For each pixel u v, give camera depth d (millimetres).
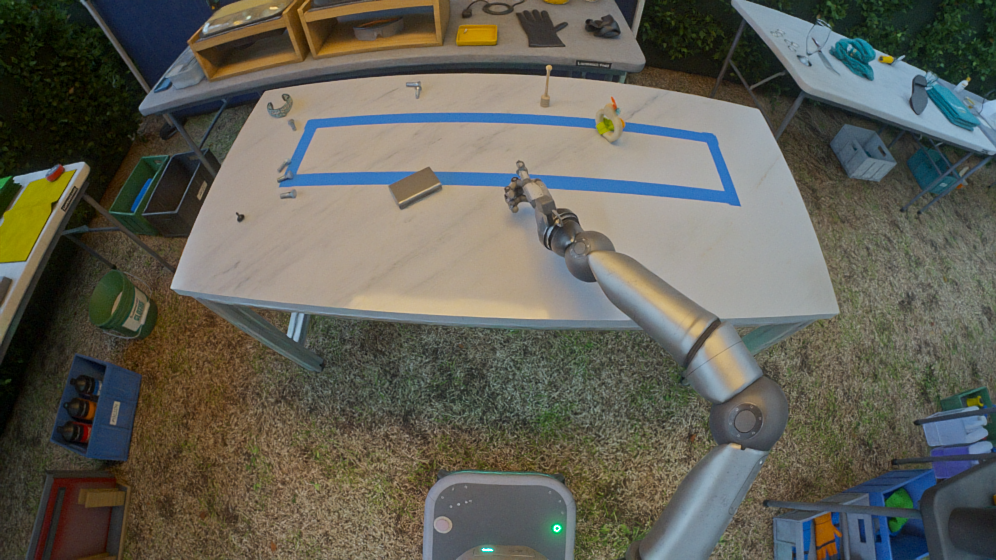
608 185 718
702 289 614
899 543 762
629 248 652
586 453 1143
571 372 1282
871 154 1822
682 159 760
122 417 1009
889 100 1060
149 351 1232
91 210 1556
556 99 839
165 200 1498
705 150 778
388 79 881
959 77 1445
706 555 289
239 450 1089
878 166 1665
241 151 776
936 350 1218
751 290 612
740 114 856
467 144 764
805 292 608
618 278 453
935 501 375
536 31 1001
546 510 854
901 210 1677
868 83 1104
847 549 582
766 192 727
